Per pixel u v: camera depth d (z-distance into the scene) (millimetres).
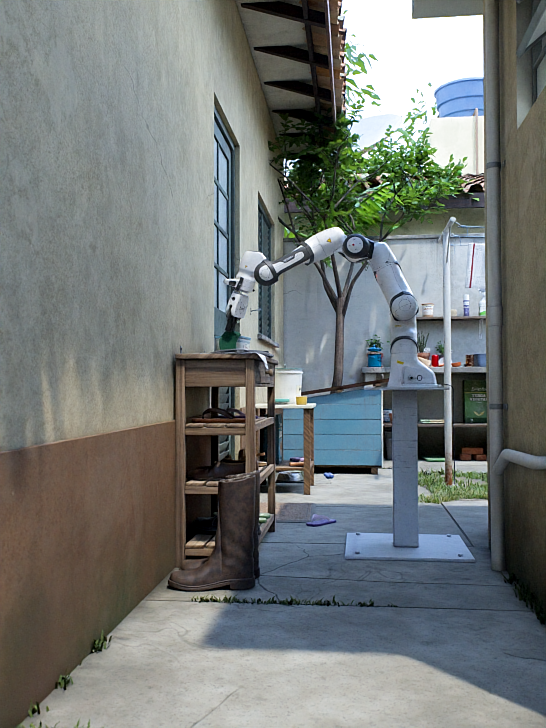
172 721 1590
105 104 2185
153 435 2635
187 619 2284
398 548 3221
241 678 1822
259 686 1773
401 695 1721
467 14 3661
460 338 7498
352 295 7623
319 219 7574
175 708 1654
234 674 1847
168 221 2919
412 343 3278
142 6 2579
